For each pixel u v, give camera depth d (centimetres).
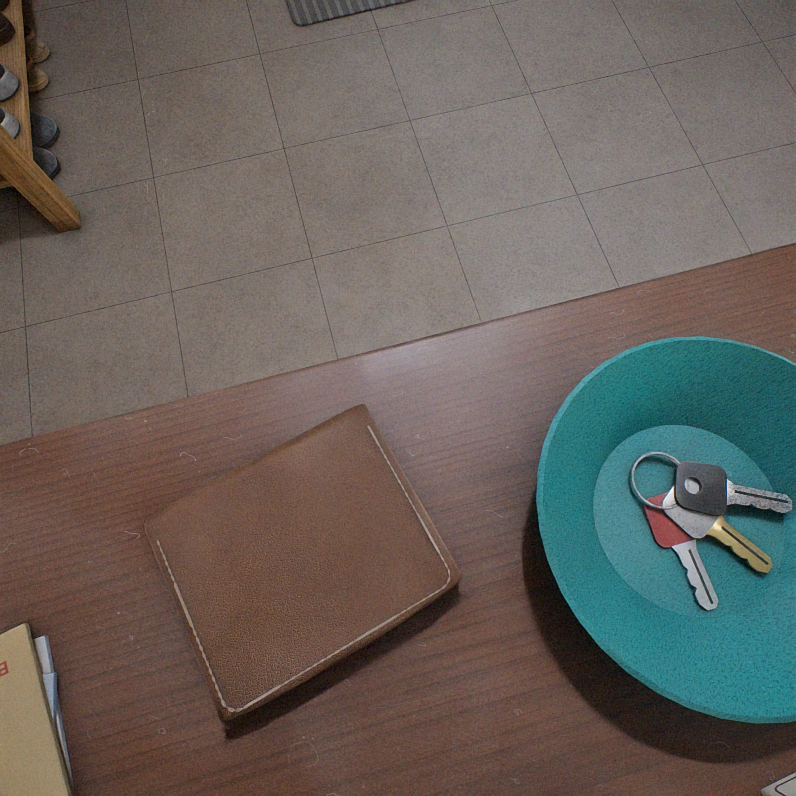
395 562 22.0
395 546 22.2
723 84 137.8
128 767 21.4
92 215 127.1
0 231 125.9
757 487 24.0
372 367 26.6
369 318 118.0
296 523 22.5
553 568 20.2
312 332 117.1
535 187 128.4
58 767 20.6
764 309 27.4
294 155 132.0
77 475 25.1
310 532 22.4
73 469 25.2
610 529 23.5
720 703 18.9
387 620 21.3
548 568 23.6
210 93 138.4
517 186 128.6
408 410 25.9
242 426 25.7
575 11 146.2
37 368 115.1
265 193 128.6
